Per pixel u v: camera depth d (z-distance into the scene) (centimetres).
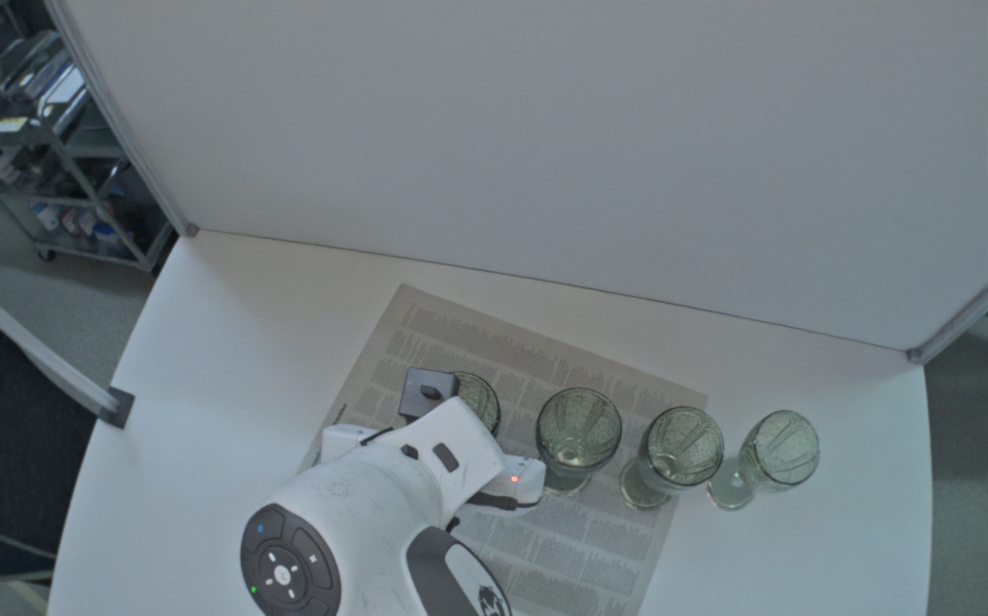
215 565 62.4
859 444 69.5
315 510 25.9
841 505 65.4
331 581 24.4
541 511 67.0
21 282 187.1
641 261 73.8
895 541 61.9
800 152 50.5
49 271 189.3
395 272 83.8
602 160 59.3
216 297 82.1
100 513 64.4
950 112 38.4
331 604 23.9
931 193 48.2
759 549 63.4
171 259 86.0
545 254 77.1
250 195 77.5
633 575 62.8
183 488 67.3
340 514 26.6
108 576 59.8
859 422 71.2
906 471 66.9
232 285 83.1
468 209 71.8
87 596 57.8
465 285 82.6
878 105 41.8
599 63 48.0
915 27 32.9
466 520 66.5
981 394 158.5
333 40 50.4
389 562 27.5
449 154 63.4
